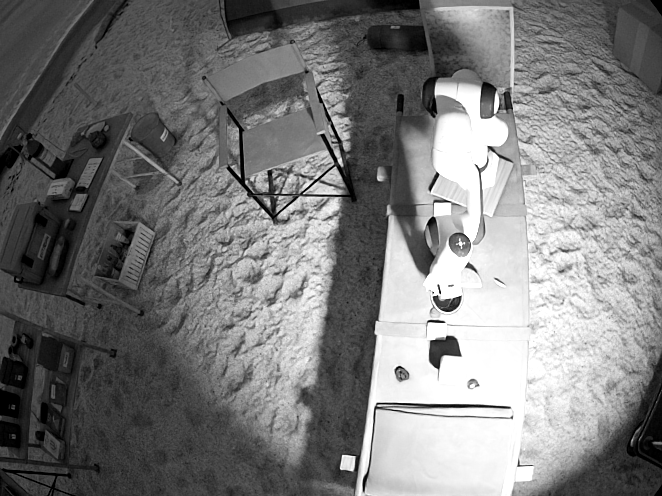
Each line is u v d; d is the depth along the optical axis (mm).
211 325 2346
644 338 1554
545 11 2608
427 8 1706
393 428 1326
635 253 1739
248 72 2007
